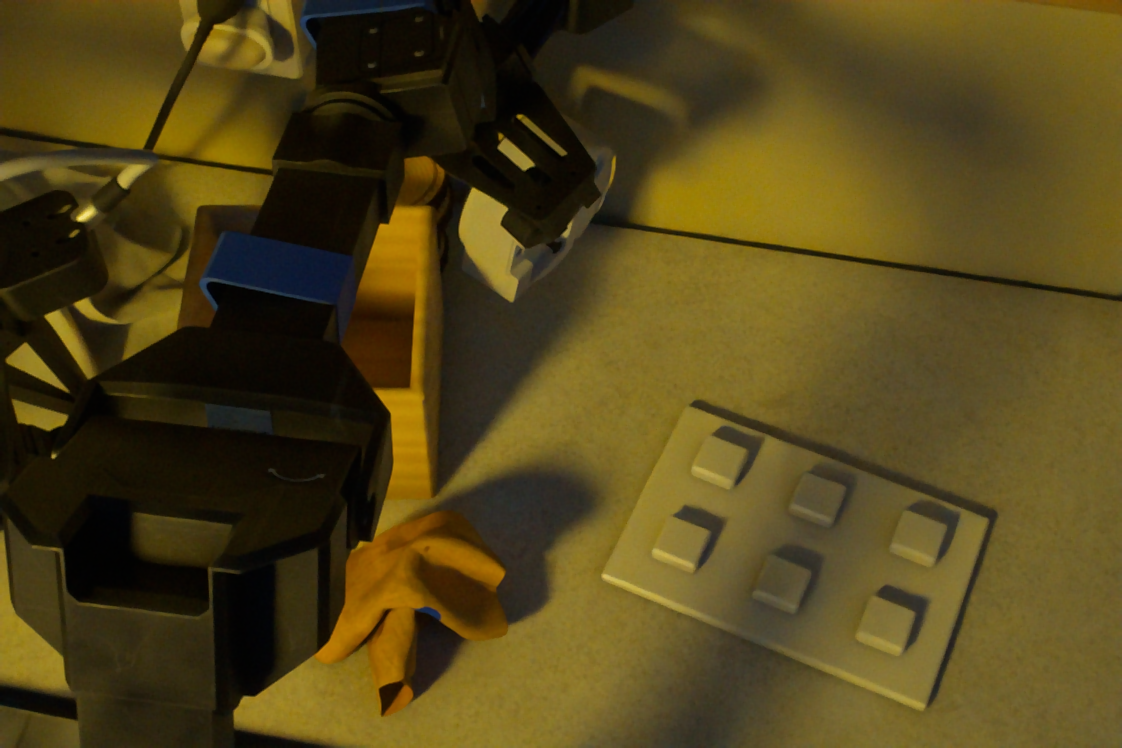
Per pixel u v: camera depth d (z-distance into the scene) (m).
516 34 0.766
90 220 0.678
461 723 0.834
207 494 0.449
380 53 0.629
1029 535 0.904
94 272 0.677
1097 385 0.966
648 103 0.953
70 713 0.890
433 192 0.961
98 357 0.971
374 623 0.813
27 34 1.007
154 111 1.047
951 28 0.860
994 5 0.842
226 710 0.440
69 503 0.431
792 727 0.834
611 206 1.038
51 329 0.787
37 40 1.010
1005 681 0.851
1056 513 0.912
